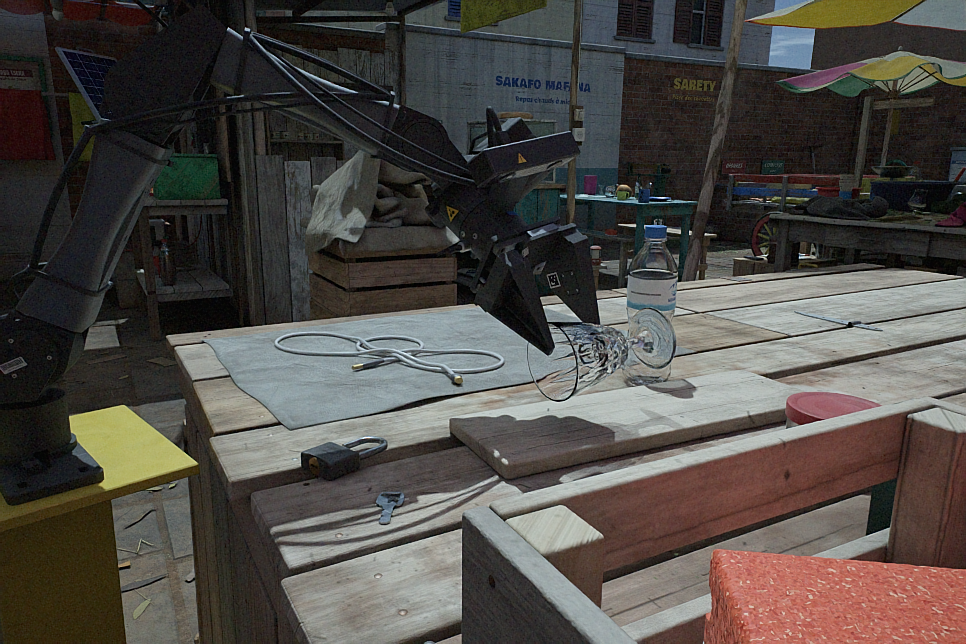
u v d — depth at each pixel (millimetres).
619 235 5869
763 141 9965
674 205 5557
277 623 582
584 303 725
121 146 630
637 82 8677
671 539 290
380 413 790
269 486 643
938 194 3687
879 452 349
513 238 693
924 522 350
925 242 2977
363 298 2857
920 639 206
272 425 761
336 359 996
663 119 8998
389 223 2837
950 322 1270
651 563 517
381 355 1015
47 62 5750
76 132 5789
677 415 744
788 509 323
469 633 253
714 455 295
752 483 307
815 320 1276
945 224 2884
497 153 635
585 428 705
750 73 9572
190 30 621
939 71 7015
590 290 720
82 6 5148
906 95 10158
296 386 871
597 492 265
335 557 509
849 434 334
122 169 636
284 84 657
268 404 811
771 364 997
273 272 3970
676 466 284
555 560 226
